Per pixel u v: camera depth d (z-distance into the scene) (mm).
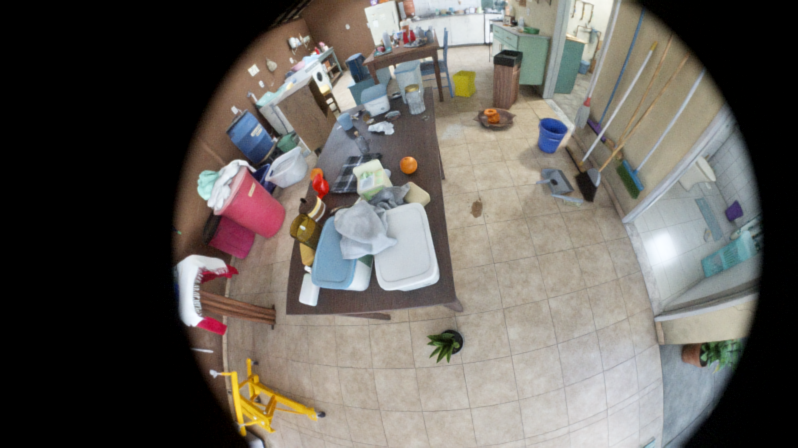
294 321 1189
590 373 979
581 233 1361
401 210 458
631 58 698
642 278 1186
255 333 1126
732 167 1128
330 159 723
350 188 622
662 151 811
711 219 1317
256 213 1221
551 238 1359
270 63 1449
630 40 607
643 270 1204
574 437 804
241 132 1216
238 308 824
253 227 1264
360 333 1162
